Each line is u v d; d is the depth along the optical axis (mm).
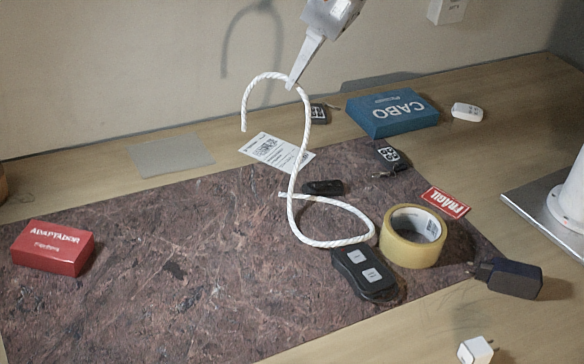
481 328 885
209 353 804
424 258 943
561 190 1083
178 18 1057
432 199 1086
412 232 1018
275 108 1255
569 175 1056
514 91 1411
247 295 883
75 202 991
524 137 1271
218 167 1095
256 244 960
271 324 849
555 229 1042
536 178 1170
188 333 824
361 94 1331
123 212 982
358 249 948
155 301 858
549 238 1038
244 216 1005
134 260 910
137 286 874
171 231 962
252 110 1253
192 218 989
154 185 1041
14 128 1031
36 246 870
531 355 859
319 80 1292
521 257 1004
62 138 1085
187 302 862
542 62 1535
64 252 867
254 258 938
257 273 916
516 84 1436
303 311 872
